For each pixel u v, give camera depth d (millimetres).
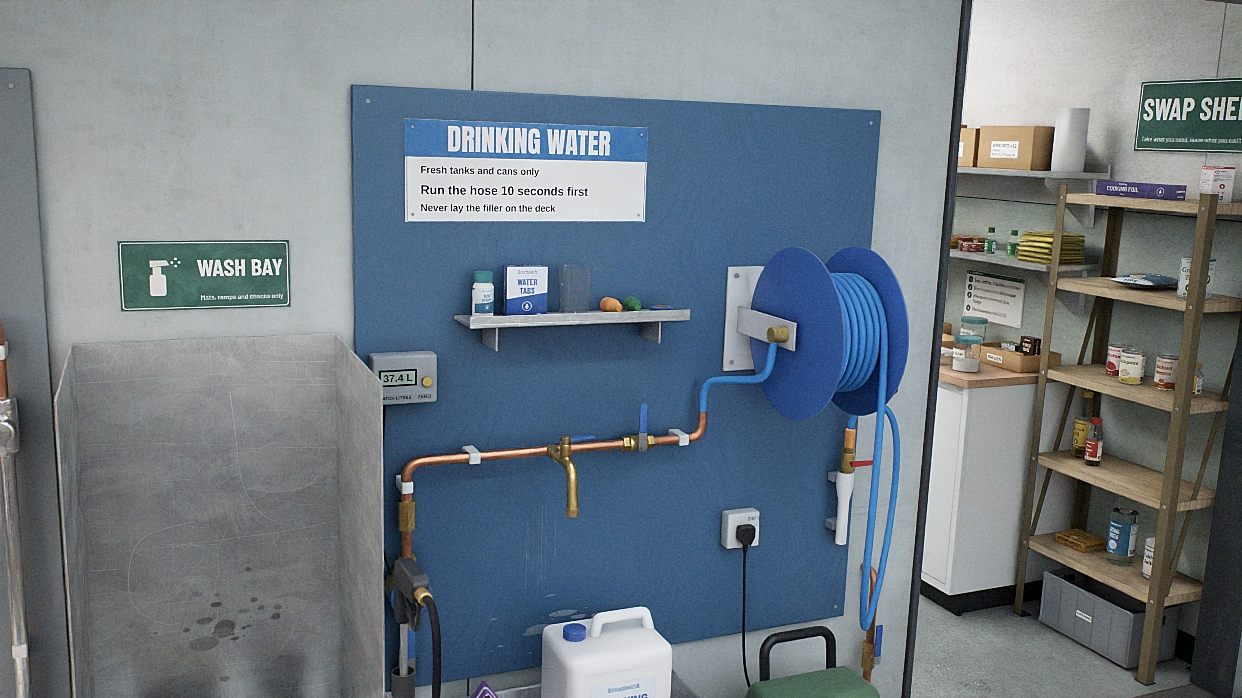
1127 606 3934
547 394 2365
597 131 2297
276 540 2195
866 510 2789
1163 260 3782
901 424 2783
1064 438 4120
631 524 2507
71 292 1977
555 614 2472
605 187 2327
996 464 4009
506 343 2306
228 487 2139
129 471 2061
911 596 2900
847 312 2248
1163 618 3795
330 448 2204
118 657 2116
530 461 2378
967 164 4319
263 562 2193
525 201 2263
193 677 2180
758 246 2503
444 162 2182
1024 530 4056
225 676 2205
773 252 2522
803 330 2297
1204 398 3521
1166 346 3787
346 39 2083
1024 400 4005
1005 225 4466
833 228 2574
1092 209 4048
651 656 2233
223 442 2119
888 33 2554
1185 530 3531
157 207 2007
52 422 1990
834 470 2706
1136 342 3901
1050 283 3885
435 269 2217
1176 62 3699
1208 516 3666
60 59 1903
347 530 2130
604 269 2363
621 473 2472
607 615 2274
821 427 2667
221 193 2046
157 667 2149
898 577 2873
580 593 2487
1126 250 3922
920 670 3643
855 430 2640
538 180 2266
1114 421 4006
